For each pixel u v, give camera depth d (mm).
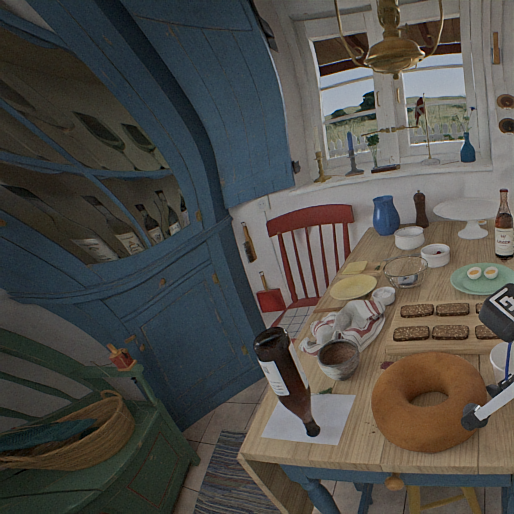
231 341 1703
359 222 1499
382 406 608
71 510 829
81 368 1083
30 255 944
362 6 945
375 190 1396
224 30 879
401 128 1322
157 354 1368
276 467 777
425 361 683
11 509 858
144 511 1025
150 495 1072
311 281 1712
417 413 588
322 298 1043
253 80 947
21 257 940
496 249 1117
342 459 615
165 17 884
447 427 578
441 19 504
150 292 1200
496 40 856
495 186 1360
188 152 1038
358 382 758
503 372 669
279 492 777
